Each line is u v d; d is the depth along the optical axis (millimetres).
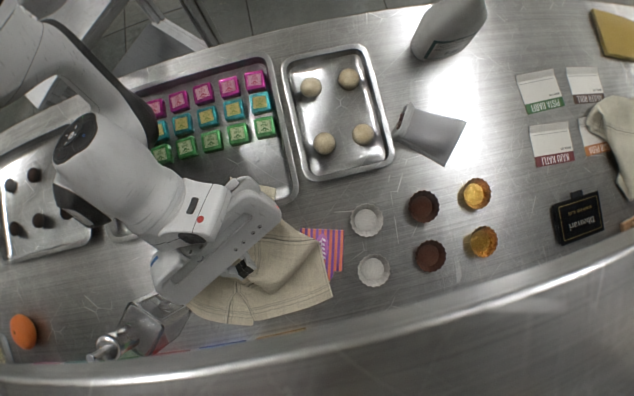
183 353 139
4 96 275
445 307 126
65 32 337
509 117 624
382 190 620
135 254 618
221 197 439
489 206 619
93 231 612
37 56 298
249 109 621
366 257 603
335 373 117
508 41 629
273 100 609
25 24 270
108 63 1504
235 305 611
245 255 558
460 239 617
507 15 631
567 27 630
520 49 628
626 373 116
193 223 425
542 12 631
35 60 296
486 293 128
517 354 117
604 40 617
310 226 618
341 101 621
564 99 625
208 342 612
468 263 616
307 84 593
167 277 495
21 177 619
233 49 629
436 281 615
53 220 616
